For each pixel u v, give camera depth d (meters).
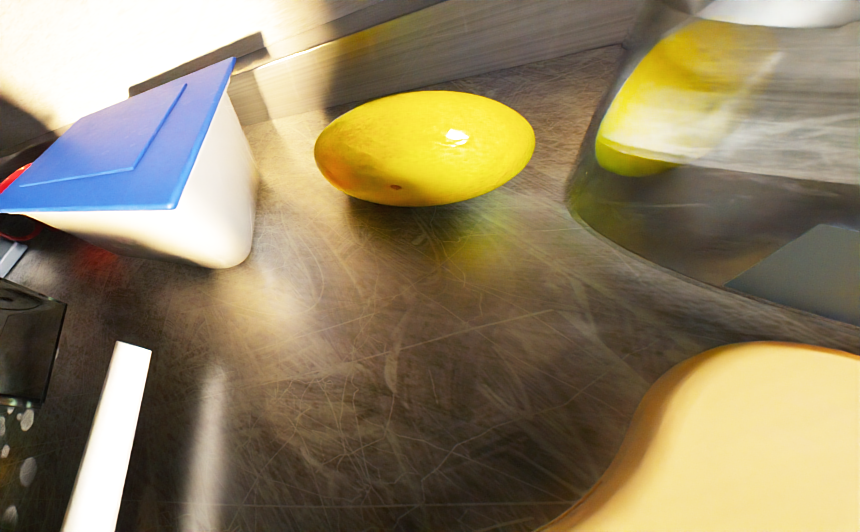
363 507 0.088
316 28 0.246
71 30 0.345
